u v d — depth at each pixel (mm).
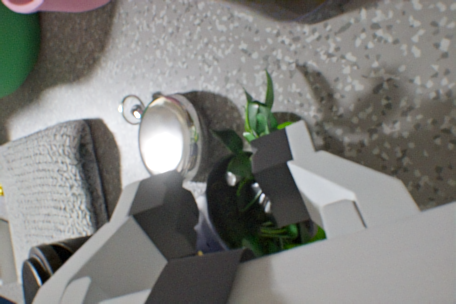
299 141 81
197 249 157
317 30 156
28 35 287
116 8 244
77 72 284
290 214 85
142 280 88
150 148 212
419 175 137
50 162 272
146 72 232
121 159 259
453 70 126
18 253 345
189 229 94
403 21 134
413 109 136
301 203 83
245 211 148
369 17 142
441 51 128
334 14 151
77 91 287
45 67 318
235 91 188
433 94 131
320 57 157
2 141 401
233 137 140
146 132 214
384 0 138
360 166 65
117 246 82
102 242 80
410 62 135
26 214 325
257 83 179
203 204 150
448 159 130
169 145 199
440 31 127
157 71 225
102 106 267
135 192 94
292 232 129
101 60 262
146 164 216
